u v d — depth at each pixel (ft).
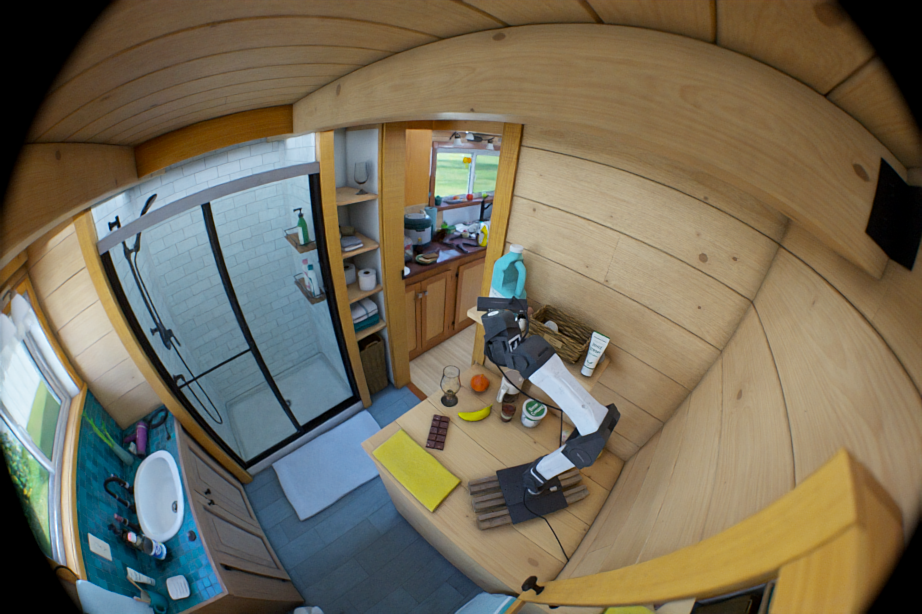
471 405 3.680
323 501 4.534
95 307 1.335
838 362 0.393
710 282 1.770
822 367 0.489
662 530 1.096
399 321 6.119
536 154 2.375
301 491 4.596
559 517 2.513
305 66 1.128
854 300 0.345
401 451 2.988
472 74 0.981
